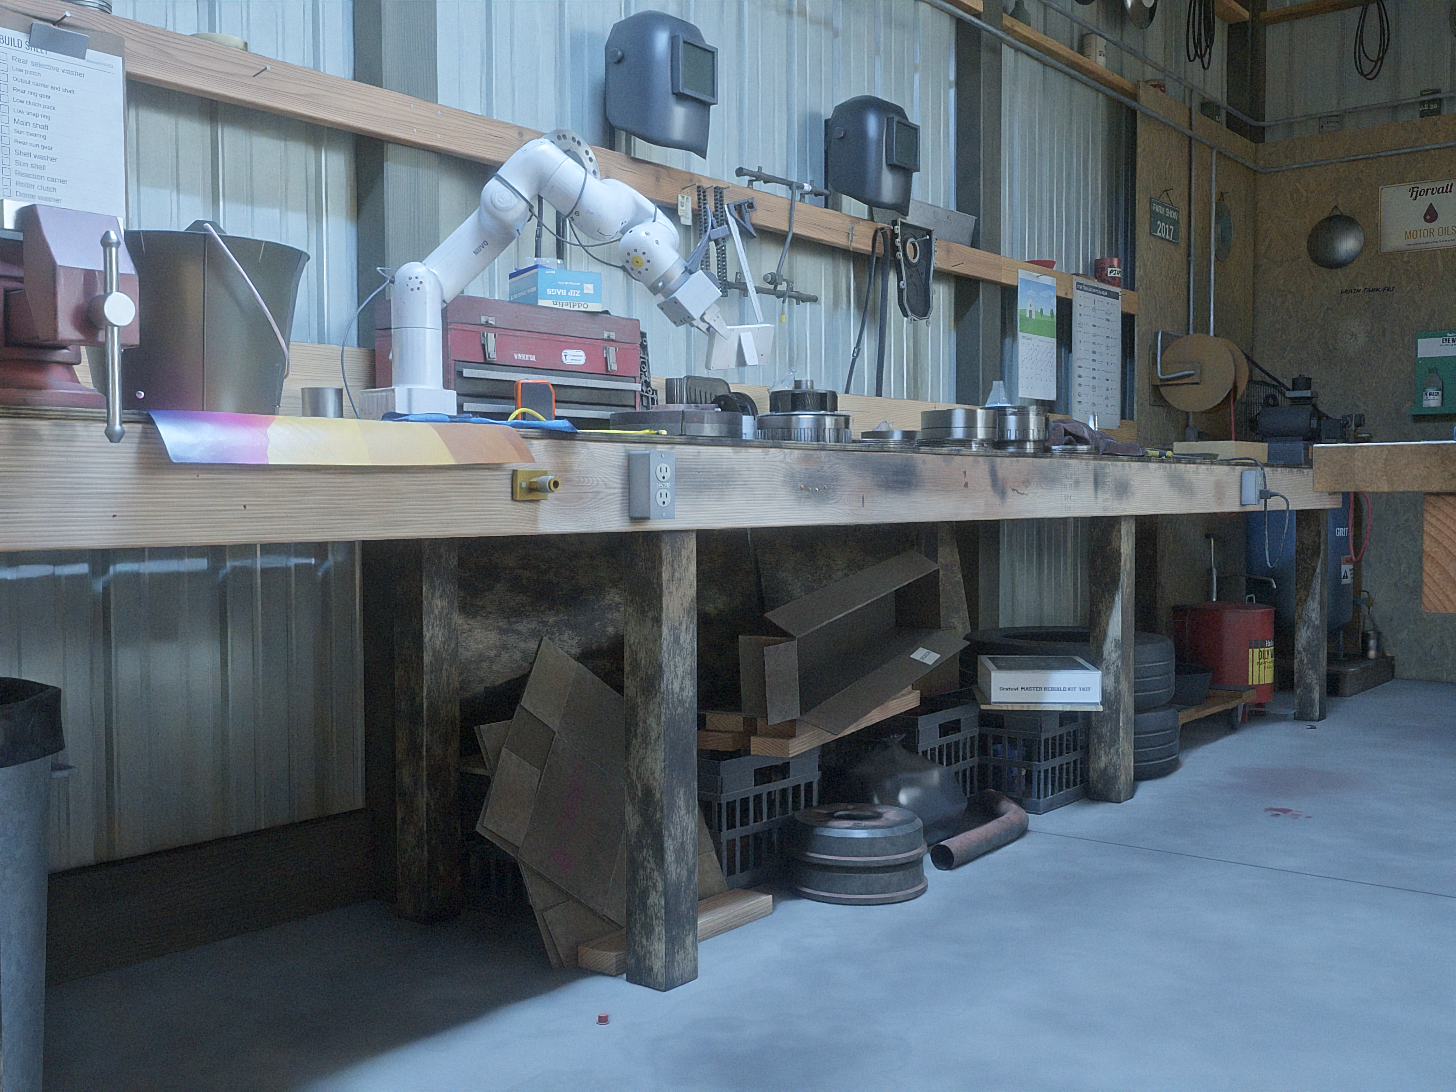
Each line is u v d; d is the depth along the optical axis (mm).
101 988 2426
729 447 2429
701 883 2863
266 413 1953
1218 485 4240
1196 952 2590
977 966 2516
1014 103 5160
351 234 2920
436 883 2781
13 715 1647
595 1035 2201
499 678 3154
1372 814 3698
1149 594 5569
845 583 3344
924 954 2582
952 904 2896
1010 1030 2216
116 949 2519
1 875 1656
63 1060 2118
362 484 1840
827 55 4215
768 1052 2131
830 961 2545
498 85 3218
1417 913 2829
